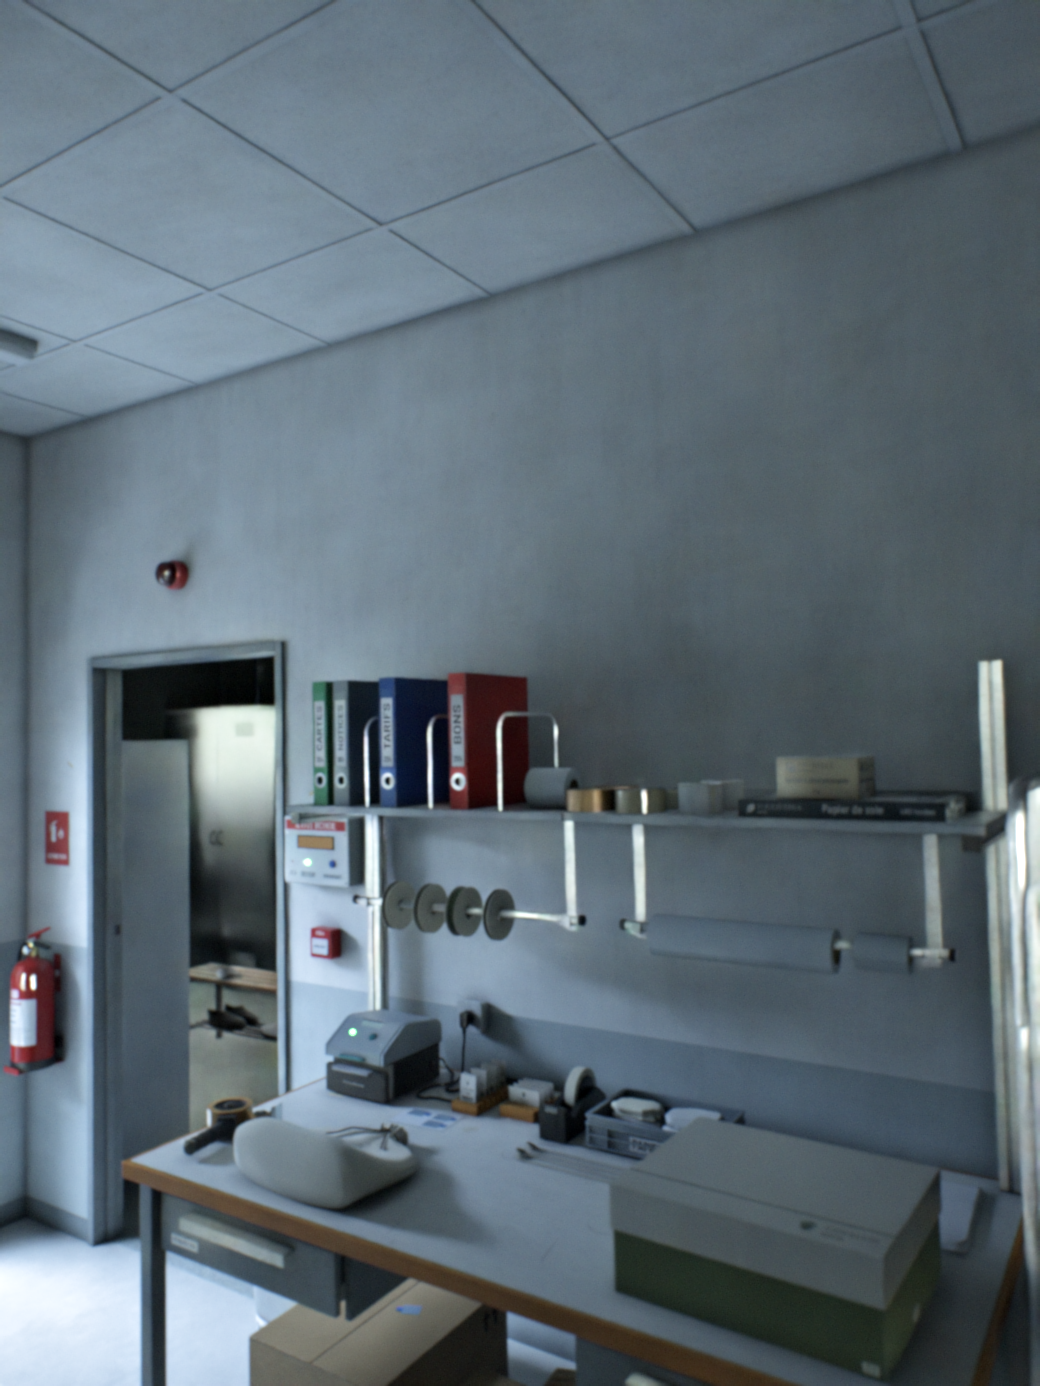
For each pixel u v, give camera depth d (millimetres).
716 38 1766
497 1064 2526
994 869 1993
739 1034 2333
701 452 2423
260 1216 1965
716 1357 1467
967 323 2106
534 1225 1873
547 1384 2378
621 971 2502
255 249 2490
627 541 2524
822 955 1989
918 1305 1550
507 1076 2676
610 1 1672
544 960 2623
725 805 2158
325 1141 1971
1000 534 2061
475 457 2786
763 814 1956
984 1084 2051
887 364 2192
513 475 2716
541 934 2630
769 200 2309
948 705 2107
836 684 2234
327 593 3075
